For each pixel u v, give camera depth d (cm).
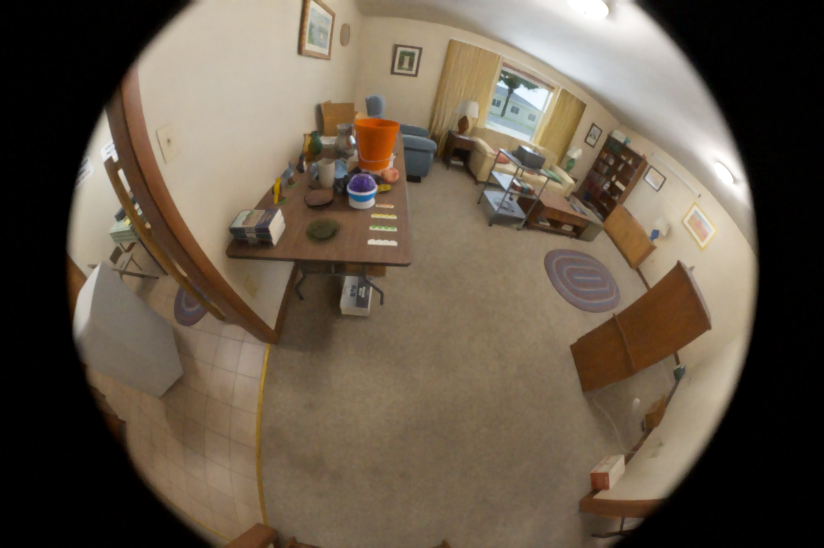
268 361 97.7
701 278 93.6
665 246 179.8
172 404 48.8
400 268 161.9
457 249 186.9
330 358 108.9
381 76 223.5
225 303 62.8
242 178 64.4
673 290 50.1
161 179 22.3
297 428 77.4
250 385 84.4
